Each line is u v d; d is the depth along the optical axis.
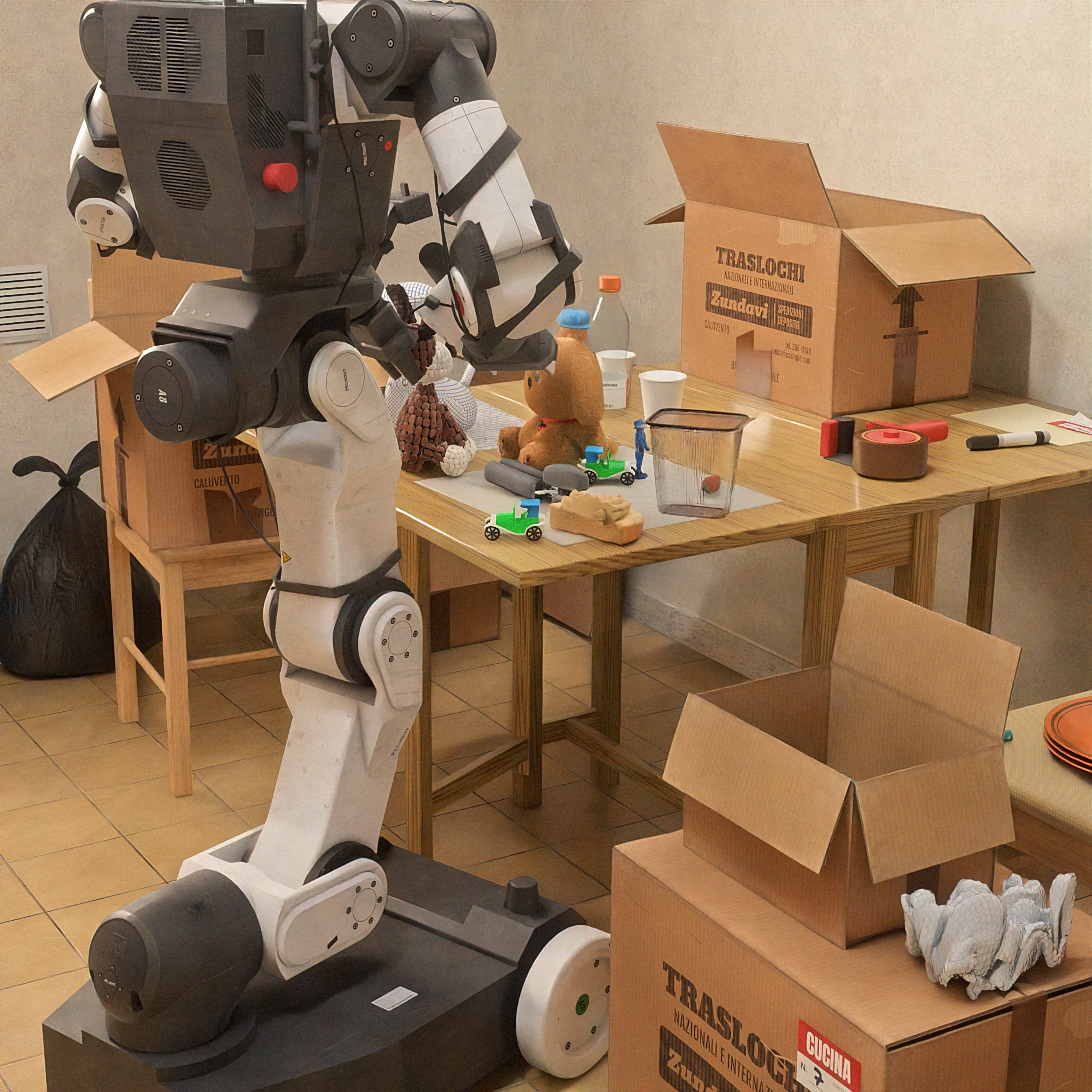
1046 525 3.331
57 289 4.307
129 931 2.348
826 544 2.655
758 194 3.143
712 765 2.279
